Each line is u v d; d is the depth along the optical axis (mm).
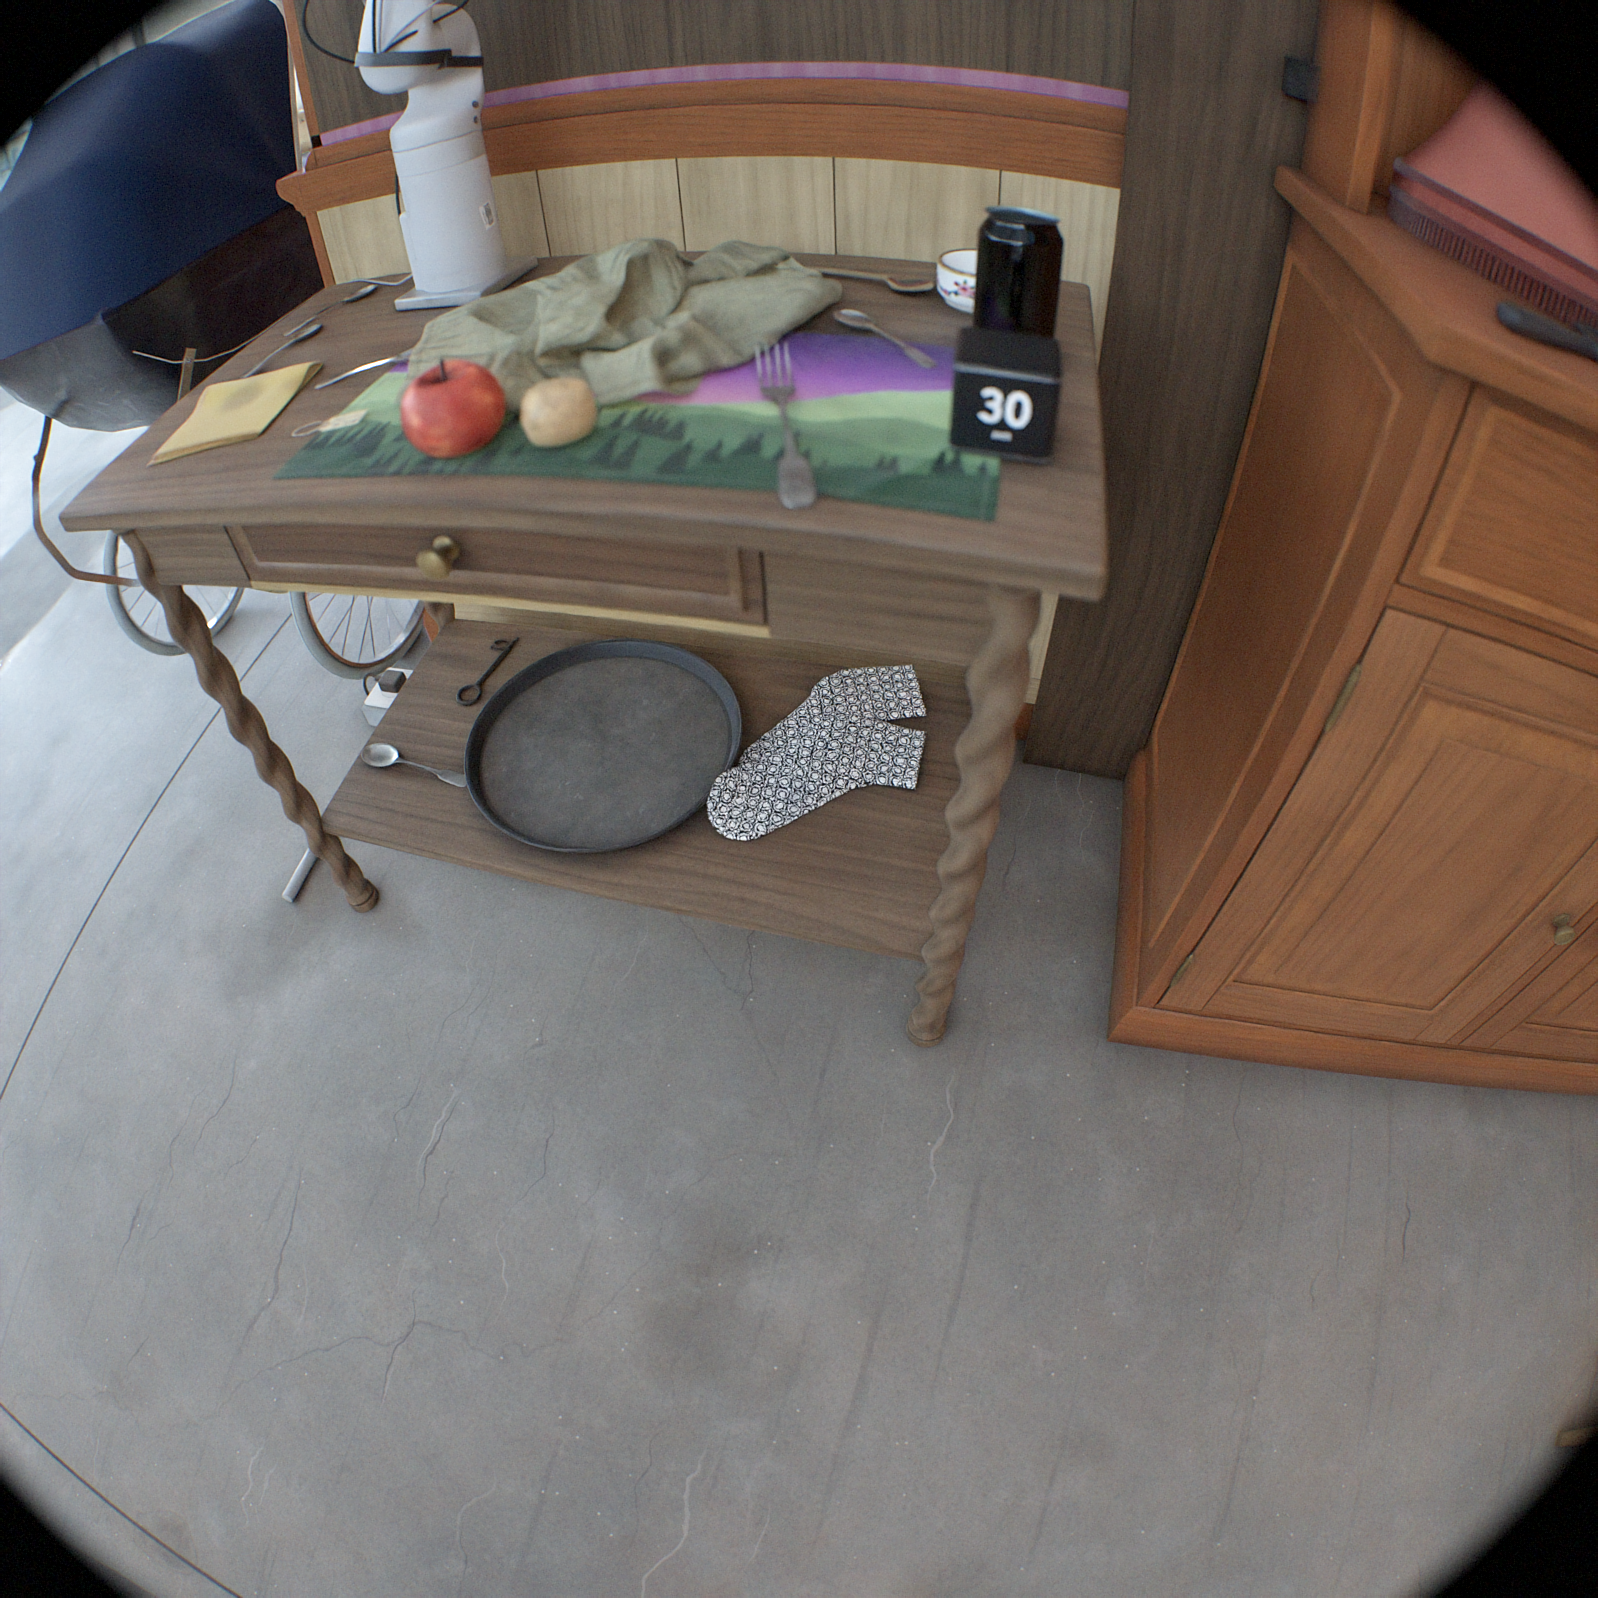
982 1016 1105
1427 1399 720
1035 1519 726
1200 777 909
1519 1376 698
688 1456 797
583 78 710
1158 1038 1037
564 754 1136
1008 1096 1039
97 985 1160
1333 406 562
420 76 576
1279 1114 988
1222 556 910
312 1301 893
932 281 743
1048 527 494
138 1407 768
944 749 1118
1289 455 677
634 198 822
